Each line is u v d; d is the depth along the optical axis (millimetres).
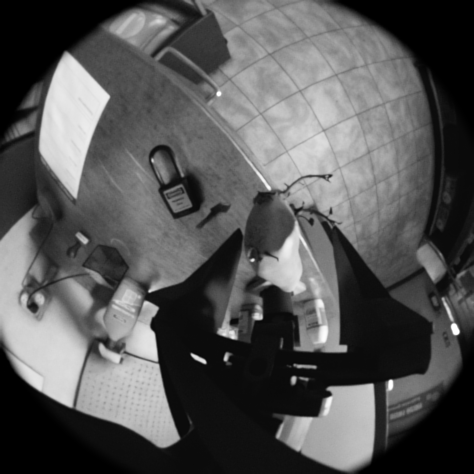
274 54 379
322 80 446
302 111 626
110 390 202
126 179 158
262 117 693
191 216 198
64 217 217
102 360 251
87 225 230
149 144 128
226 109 671
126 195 177
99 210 198
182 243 238
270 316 247
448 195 420
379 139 593
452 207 430
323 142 738
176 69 308
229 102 638
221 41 244
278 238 103
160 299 66
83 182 155
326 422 205
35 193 162
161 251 259
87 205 190
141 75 68
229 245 103
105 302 383
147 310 497
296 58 375
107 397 175
